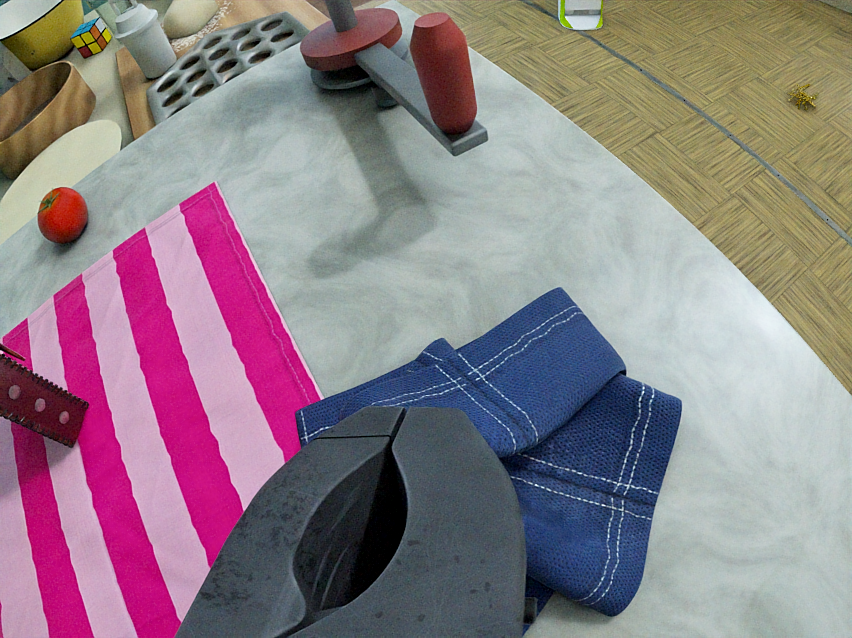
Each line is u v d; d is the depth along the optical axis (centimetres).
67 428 25.8
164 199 35.1
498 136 32.1
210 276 30.6
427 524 10.1
